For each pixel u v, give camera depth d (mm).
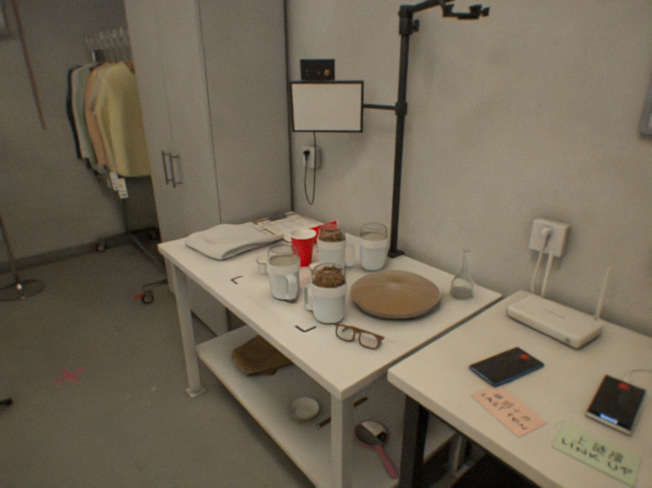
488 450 831
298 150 2020
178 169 2110
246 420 1809
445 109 1364
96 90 2467
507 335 1066
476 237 1389
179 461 1622
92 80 2554
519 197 1246
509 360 960
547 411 829
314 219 2054
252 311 1238
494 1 1168
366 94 1607
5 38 2793
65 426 1785
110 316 2582
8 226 3089
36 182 3122
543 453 739
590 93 1046
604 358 979
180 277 1748
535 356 988
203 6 1616
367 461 1355
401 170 1494
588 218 1117
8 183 3018
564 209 1158
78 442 1708
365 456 1373
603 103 1030
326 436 1448
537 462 723
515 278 1318
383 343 1089
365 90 1606
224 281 1415
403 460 1032
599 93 1031
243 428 1769
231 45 1725
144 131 2535
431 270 1481
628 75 979
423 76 1398
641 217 1026
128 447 1684
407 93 1463
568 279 1194
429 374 932
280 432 1466
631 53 966
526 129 1185
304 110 1552
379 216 1709
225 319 2107
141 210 3657
